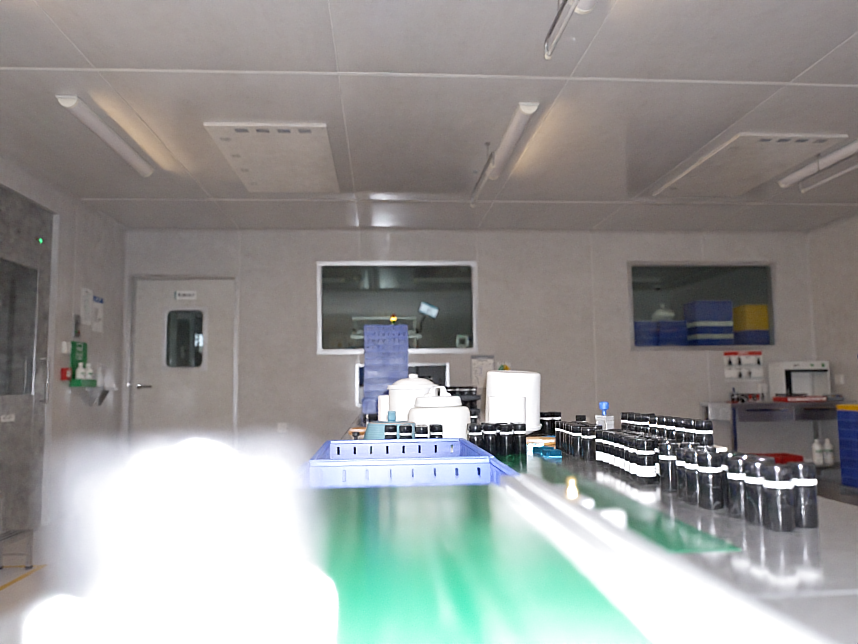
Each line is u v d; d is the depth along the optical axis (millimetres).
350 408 6501
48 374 4841
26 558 3730
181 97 3580
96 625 70
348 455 1478
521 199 5659
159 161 4586
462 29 2935
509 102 3704
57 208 5113
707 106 3787
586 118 3941
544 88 3533
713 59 3231
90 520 71
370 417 3276
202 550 71
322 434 6459
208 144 4279
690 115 3913
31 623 230
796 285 6944
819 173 5034
